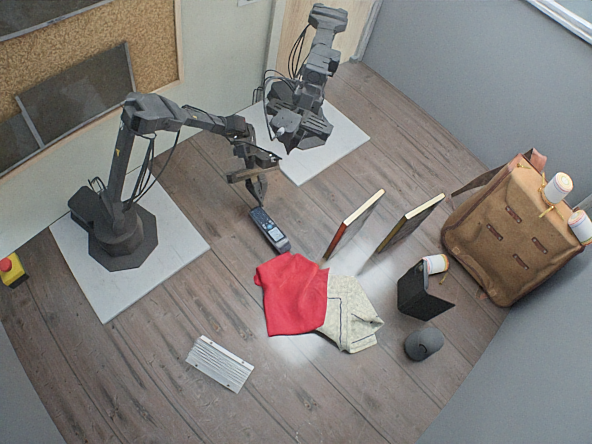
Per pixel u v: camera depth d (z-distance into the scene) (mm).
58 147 881
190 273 941
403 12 1199
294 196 1108
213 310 906
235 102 1363
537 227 800
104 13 690
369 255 1054
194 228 992
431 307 893
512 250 889
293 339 904
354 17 1399
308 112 756
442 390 891
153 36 853
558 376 534
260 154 900
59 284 855
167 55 943
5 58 596
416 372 908
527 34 898
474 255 1014
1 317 773
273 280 938
